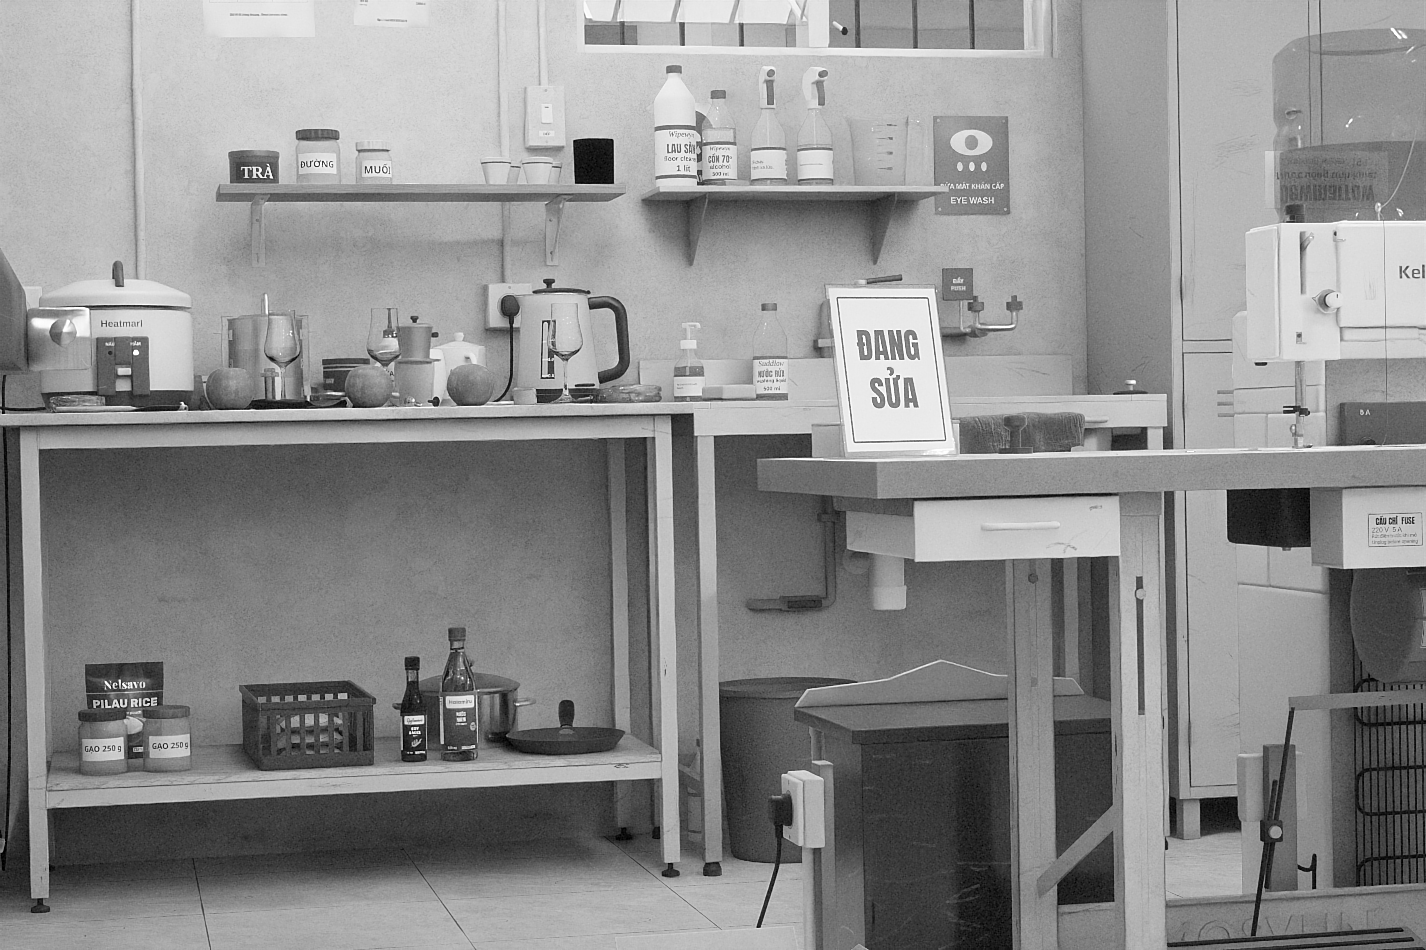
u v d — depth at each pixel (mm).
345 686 5040
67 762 4834
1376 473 3031
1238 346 3963
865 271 5387
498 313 5186
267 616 5129
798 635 5364
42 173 5027
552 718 5255
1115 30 5291
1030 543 2956
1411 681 3393
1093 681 5494
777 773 4880
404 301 5181
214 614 5107
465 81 5202
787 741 4872
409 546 5188
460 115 5201
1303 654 3770
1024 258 5462
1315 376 3713
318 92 5139
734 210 5325
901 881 3529
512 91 5223
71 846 5052
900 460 2950
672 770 4777
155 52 5070
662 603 4769
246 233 5112
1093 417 4874
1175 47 5044
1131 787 3062
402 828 5191
